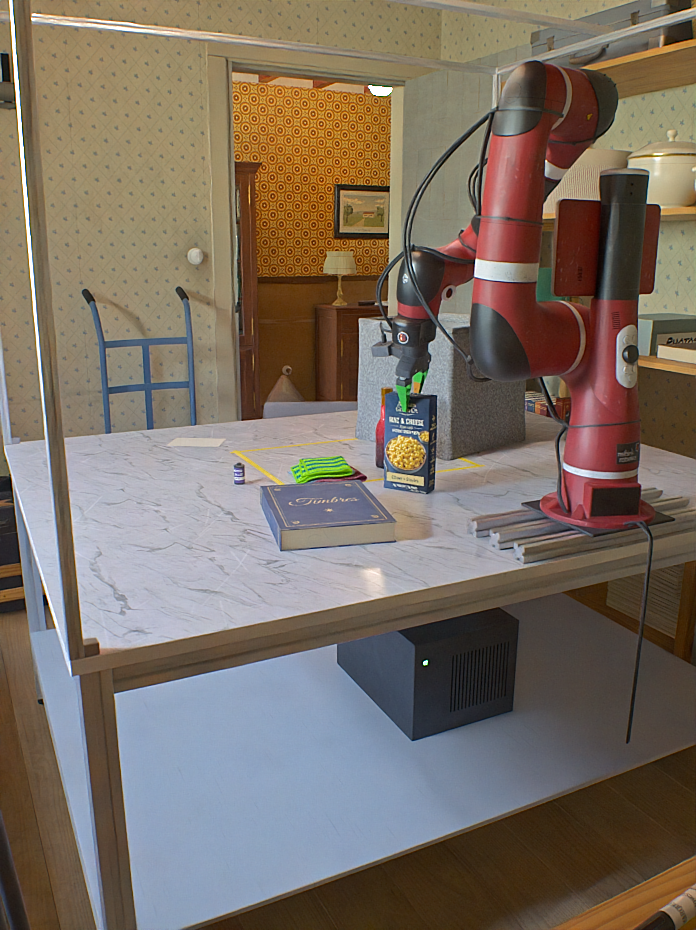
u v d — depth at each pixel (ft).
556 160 4.596
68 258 10.361
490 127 4.298
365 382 7.079
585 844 5.800
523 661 6.899
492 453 6.765
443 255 5.034
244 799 5.139
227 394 11.774
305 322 20.383
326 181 19.753
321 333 20.221
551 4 9.942
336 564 4.381
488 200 4.255
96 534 4.812
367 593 4.015
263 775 5.380
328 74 11.518
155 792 5.195
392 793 5.207
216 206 11.050
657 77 7.962
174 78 10.436
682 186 7.504
